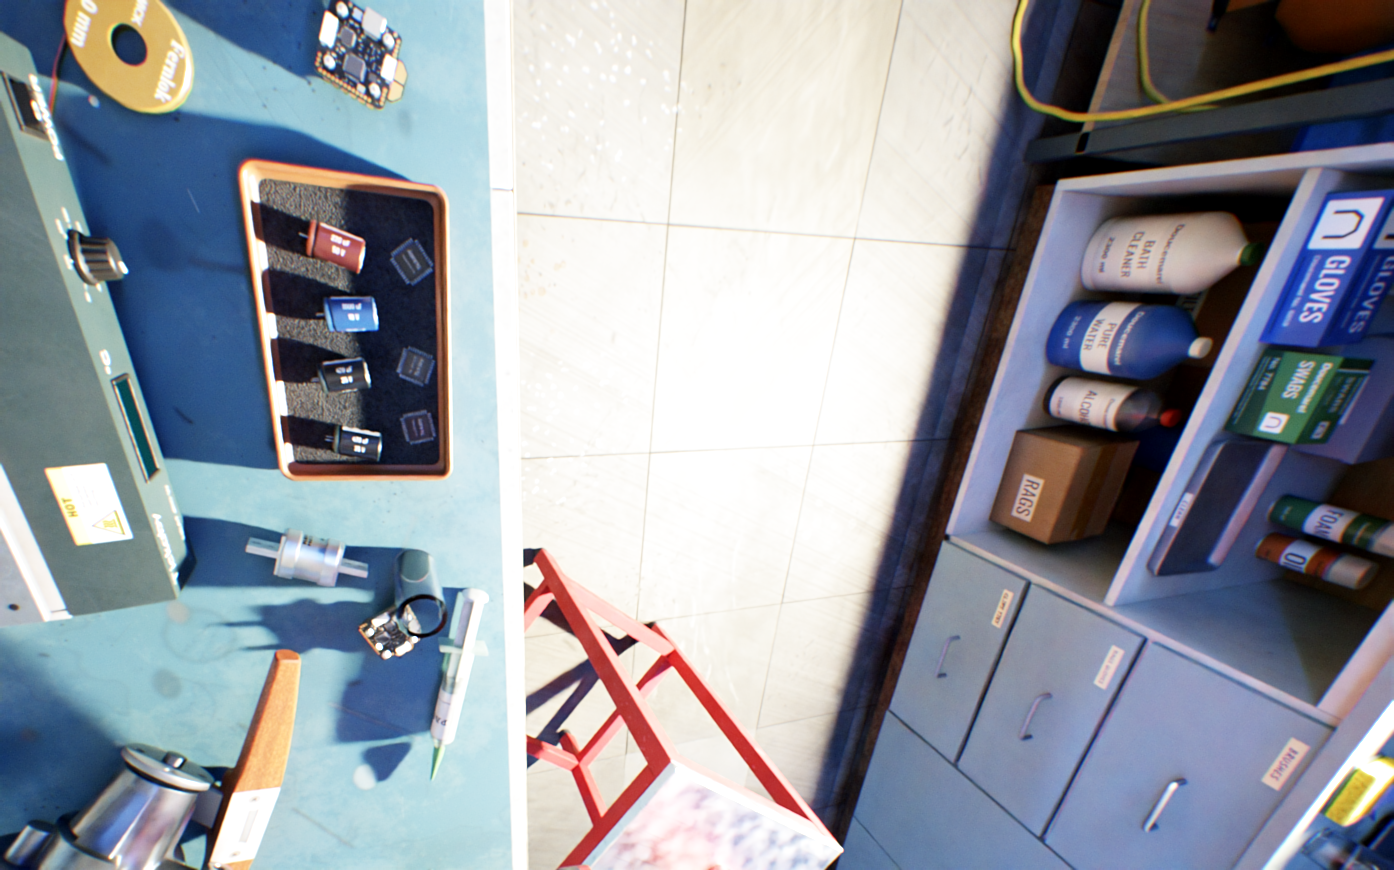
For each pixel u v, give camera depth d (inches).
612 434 48.89
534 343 43.99
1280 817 38.05
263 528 14.63
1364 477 49.03
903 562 65.67
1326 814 36.88
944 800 63.41
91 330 10.65
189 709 16.05
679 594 58.13
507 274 13.93
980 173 48.86
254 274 11.91
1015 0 43.89
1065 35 46.12
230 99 11.17
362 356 13.53
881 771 71.68
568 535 51.65
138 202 11.40
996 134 47.85
